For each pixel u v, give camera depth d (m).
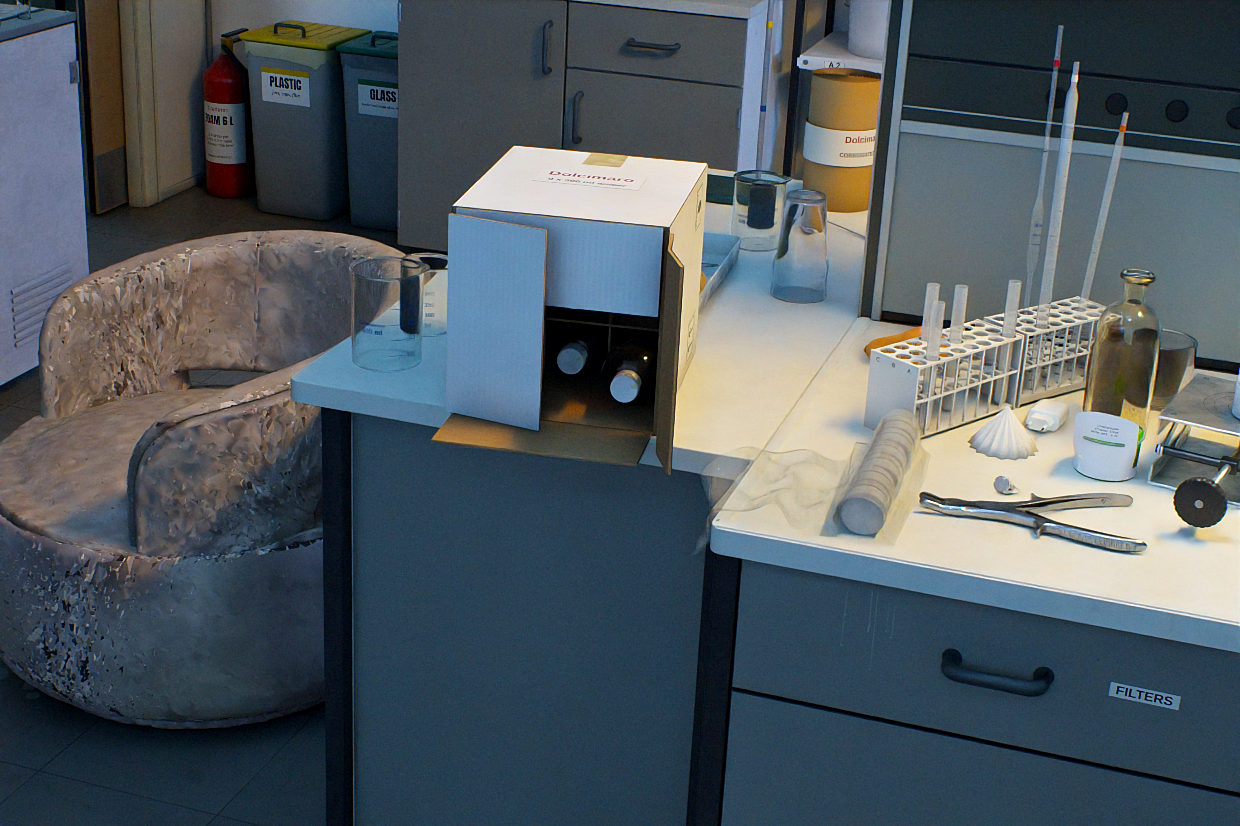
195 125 6.429
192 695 3.142
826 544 1.975
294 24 6.154
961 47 2.500
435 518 2.420
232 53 6.168
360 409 2.331
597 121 5.254
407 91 5.410
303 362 3.066
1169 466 2.210
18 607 3.174
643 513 2.319
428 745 2.546
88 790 3.082
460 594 2.447
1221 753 1.939
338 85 6.020
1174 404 2.172
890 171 2.584
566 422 2.248
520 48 5.254
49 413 3.536
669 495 2.299
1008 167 2.537
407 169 5.494
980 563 1.956
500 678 2.471
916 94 2.540
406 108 5.429
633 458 2.153
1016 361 2.344
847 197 3.170
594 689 2.430
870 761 2.076
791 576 2.030
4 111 4.310
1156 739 1.957
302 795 3.097
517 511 2.377
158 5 6.092
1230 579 1.949
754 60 5.167
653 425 2.229
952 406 2.278
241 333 3.653
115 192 6.127
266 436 3.016
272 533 3.104
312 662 3.203
